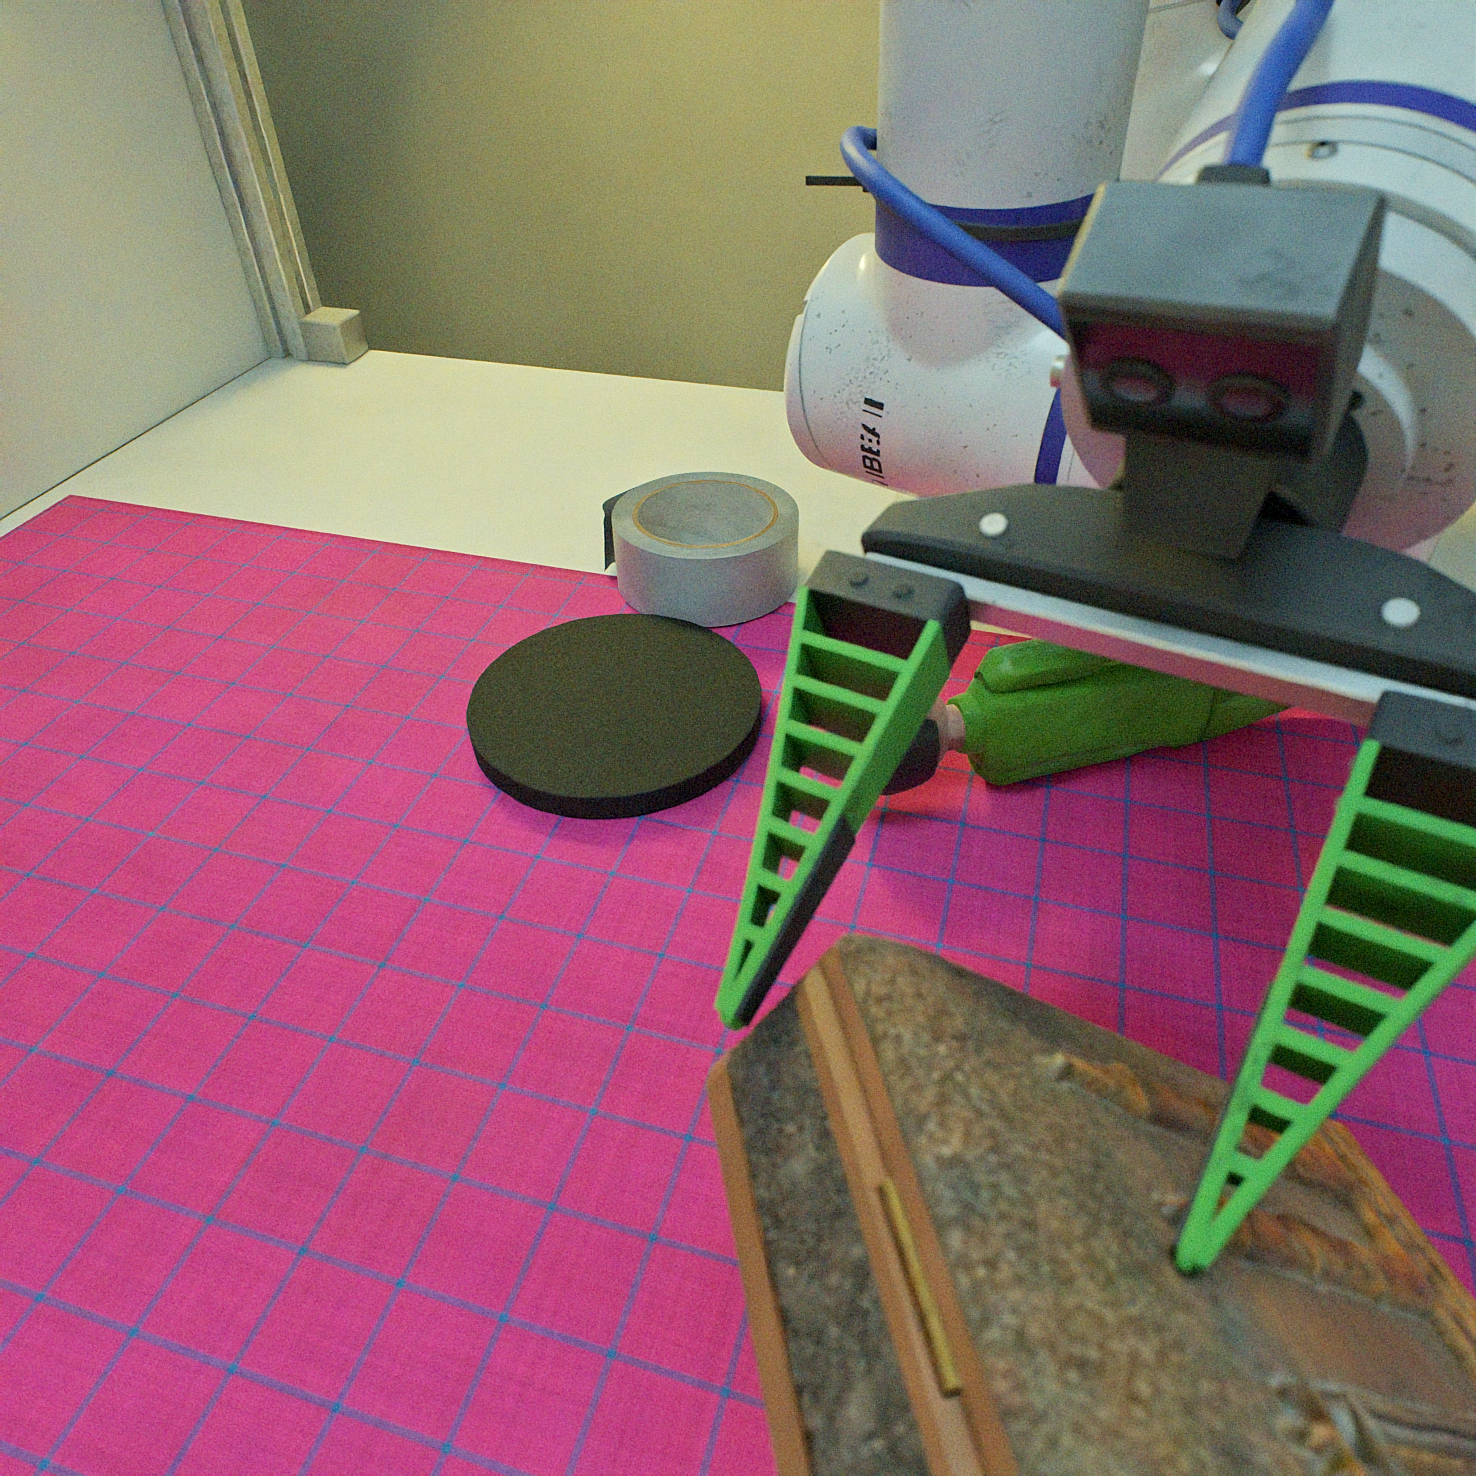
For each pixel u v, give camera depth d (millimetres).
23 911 453
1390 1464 151
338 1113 378
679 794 490
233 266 885
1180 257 160
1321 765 508
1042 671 461
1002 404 385
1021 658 461
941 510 239
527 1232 344
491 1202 352
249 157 830
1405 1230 231
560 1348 318
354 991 418
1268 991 171
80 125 730
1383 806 179
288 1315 326
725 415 831
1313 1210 208
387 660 587
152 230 802
